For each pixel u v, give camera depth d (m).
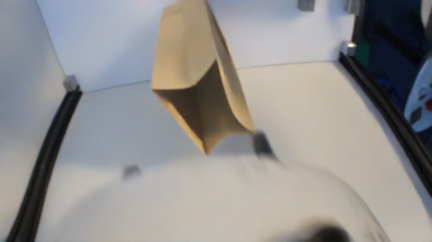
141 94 0.492
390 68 1.675
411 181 0.280
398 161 0.313
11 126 0.278
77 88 0.491
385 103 0.375
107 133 0.415
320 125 0.390
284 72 0.511
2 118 0.259
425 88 0.848
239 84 0.344
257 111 0.427
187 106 0.309
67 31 0.404
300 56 0.524
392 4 1.244
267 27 0.467
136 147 0.386
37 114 0.359
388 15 1.303
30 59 0.336
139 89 0.506
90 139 0.406
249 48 0.499
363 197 0.282
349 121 0.391
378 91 0.401
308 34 0.485
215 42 0.255
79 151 0.386
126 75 0.507
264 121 0.408
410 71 1.715
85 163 0.366
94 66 0.477
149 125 0.422
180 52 0.270
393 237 0.225
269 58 0.521
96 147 0.391
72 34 0.412
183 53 0.267
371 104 0.418
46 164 0.336
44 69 0.388
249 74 0.513
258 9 0.437
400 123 0.334
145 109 0.455
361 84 0.453
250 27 0.464
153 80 0.226
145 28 0.438
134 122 0.431
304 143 0.366
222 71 0.249
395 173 0.298
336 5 0.434
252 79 0.499
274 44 0.497
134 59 0.483
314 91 0.457
